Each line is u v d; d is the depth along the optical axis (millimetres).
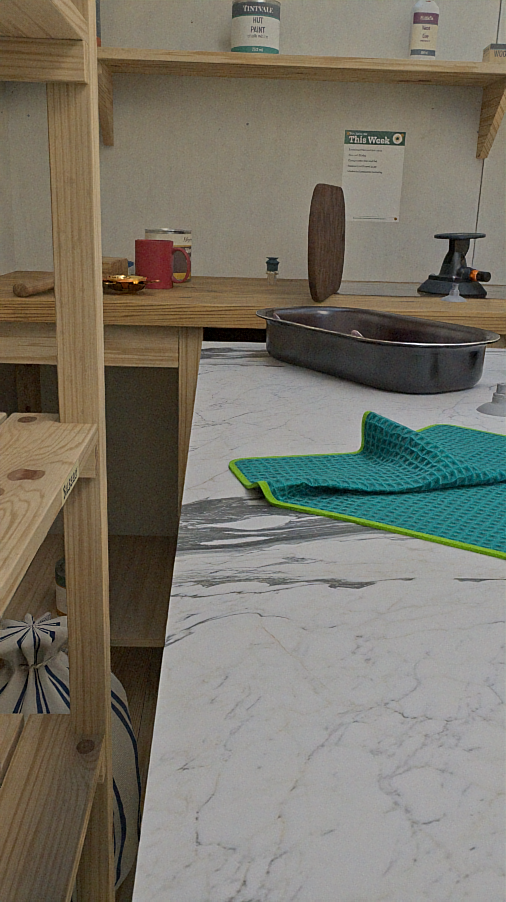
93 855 958
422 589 509
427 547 573
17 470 662
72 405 802
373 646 441
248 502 649
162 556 2118
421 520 615
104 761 913
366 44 1911
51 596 1886
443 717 381
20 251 2022
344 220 1772
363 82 1929
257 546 565
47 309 1464
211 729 367
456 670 420
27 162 1963
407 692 400
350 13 1892
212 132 1956
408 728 372
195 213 2009
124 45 1896
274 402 984
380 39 1909
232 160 1976
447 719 380
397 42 1912
